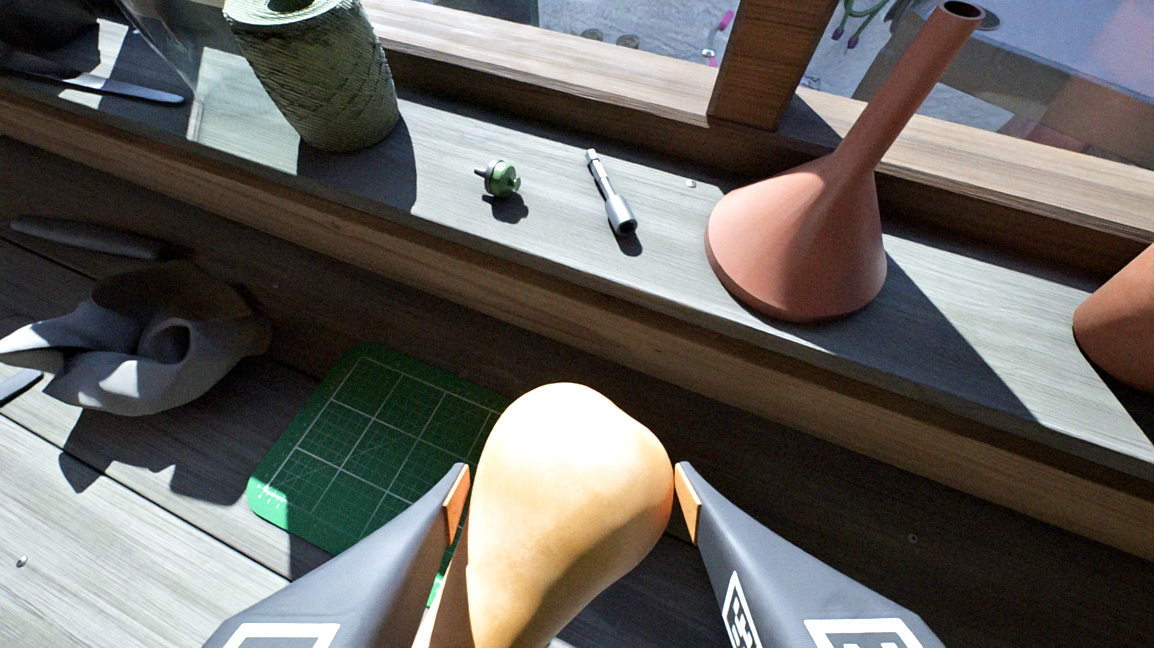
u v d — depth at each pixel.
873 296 0.191
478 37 0.269
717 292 0.202
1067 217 0.198
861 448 0.364
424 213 0.226
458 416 0.385
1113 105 0.403
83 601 0.312
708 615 0.313
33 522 0.338
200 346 0.354
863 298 0.188
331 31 0.200
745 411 0.393
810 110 0.233
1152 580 0.326
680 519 0.346
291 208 0.412
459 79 0.268
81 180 0.541
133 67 0.295
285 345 0.423
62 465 0.361
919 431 0.307
